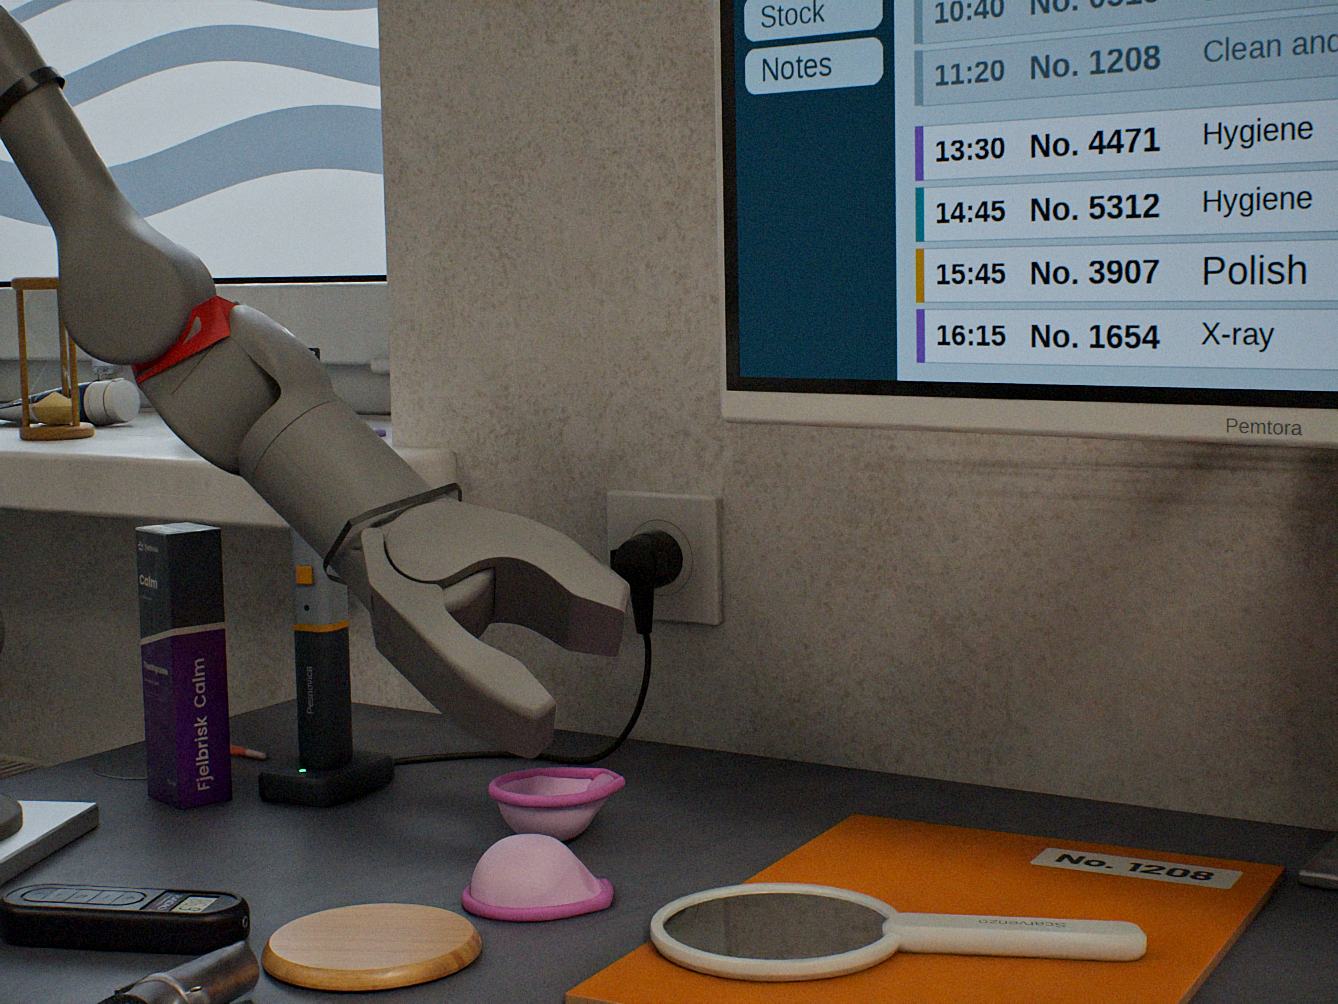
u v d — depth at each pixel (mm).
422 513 1002
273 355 1037
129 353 1041
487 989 892
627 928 969
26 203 1958
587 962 924
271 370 1035
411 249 1417
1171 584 1144
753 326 958
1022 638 1197
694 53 1278
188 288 1046
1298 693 1112
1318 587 1100
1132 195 833
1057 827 1124
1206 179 812
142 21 1852
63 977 918
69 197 1049
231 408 1043
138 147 1871
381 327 1702
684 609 1312
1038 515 1184
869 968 891
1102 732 1175
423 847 1111
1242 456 1116
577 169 1335
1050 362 863
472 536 999
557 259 1351
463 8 1372
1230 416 816
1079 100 843
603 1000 860
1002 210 870
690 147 1287
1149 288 832
